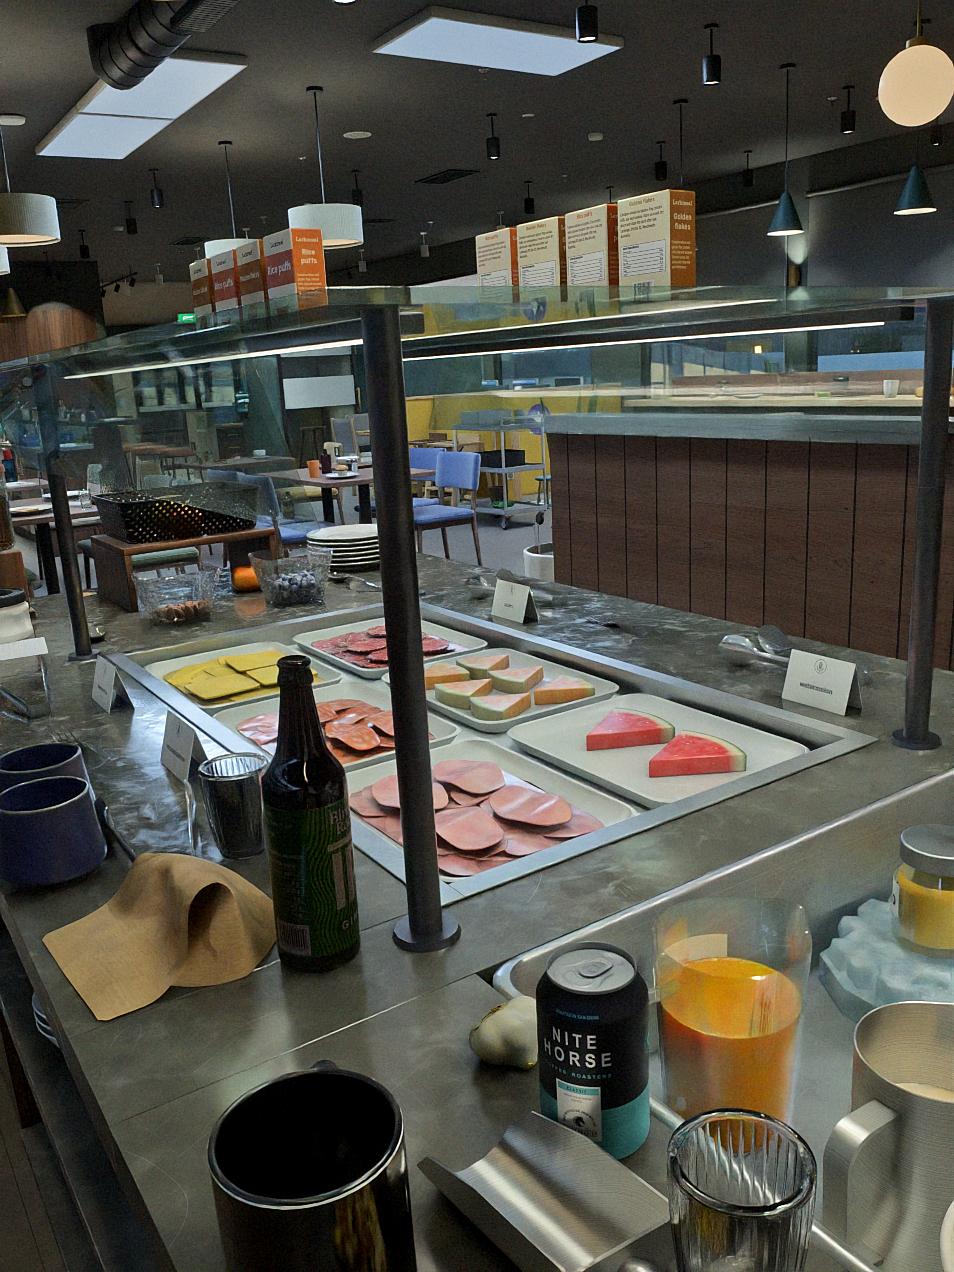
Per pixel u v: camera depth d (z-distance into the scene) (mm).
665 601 3351
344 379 12649
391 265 14987
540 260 1121
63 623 1850
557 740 1217
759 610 3020
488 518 9422
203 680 1521
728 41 5525
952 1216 317
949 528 2463
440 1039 635
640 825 908
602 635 1561
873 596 2681
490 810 1020
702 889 804
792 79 6358
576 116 7058
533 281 1137
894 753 1043
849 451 2657
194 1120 575
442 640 1681
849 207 8620
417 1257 477
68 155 7072
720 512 3075
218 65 5288
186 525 1956
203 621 1802
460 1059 616
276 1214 390
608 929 753
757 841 872
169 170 8037
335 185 9110
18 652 1657
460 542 8189
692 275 988
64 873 839
